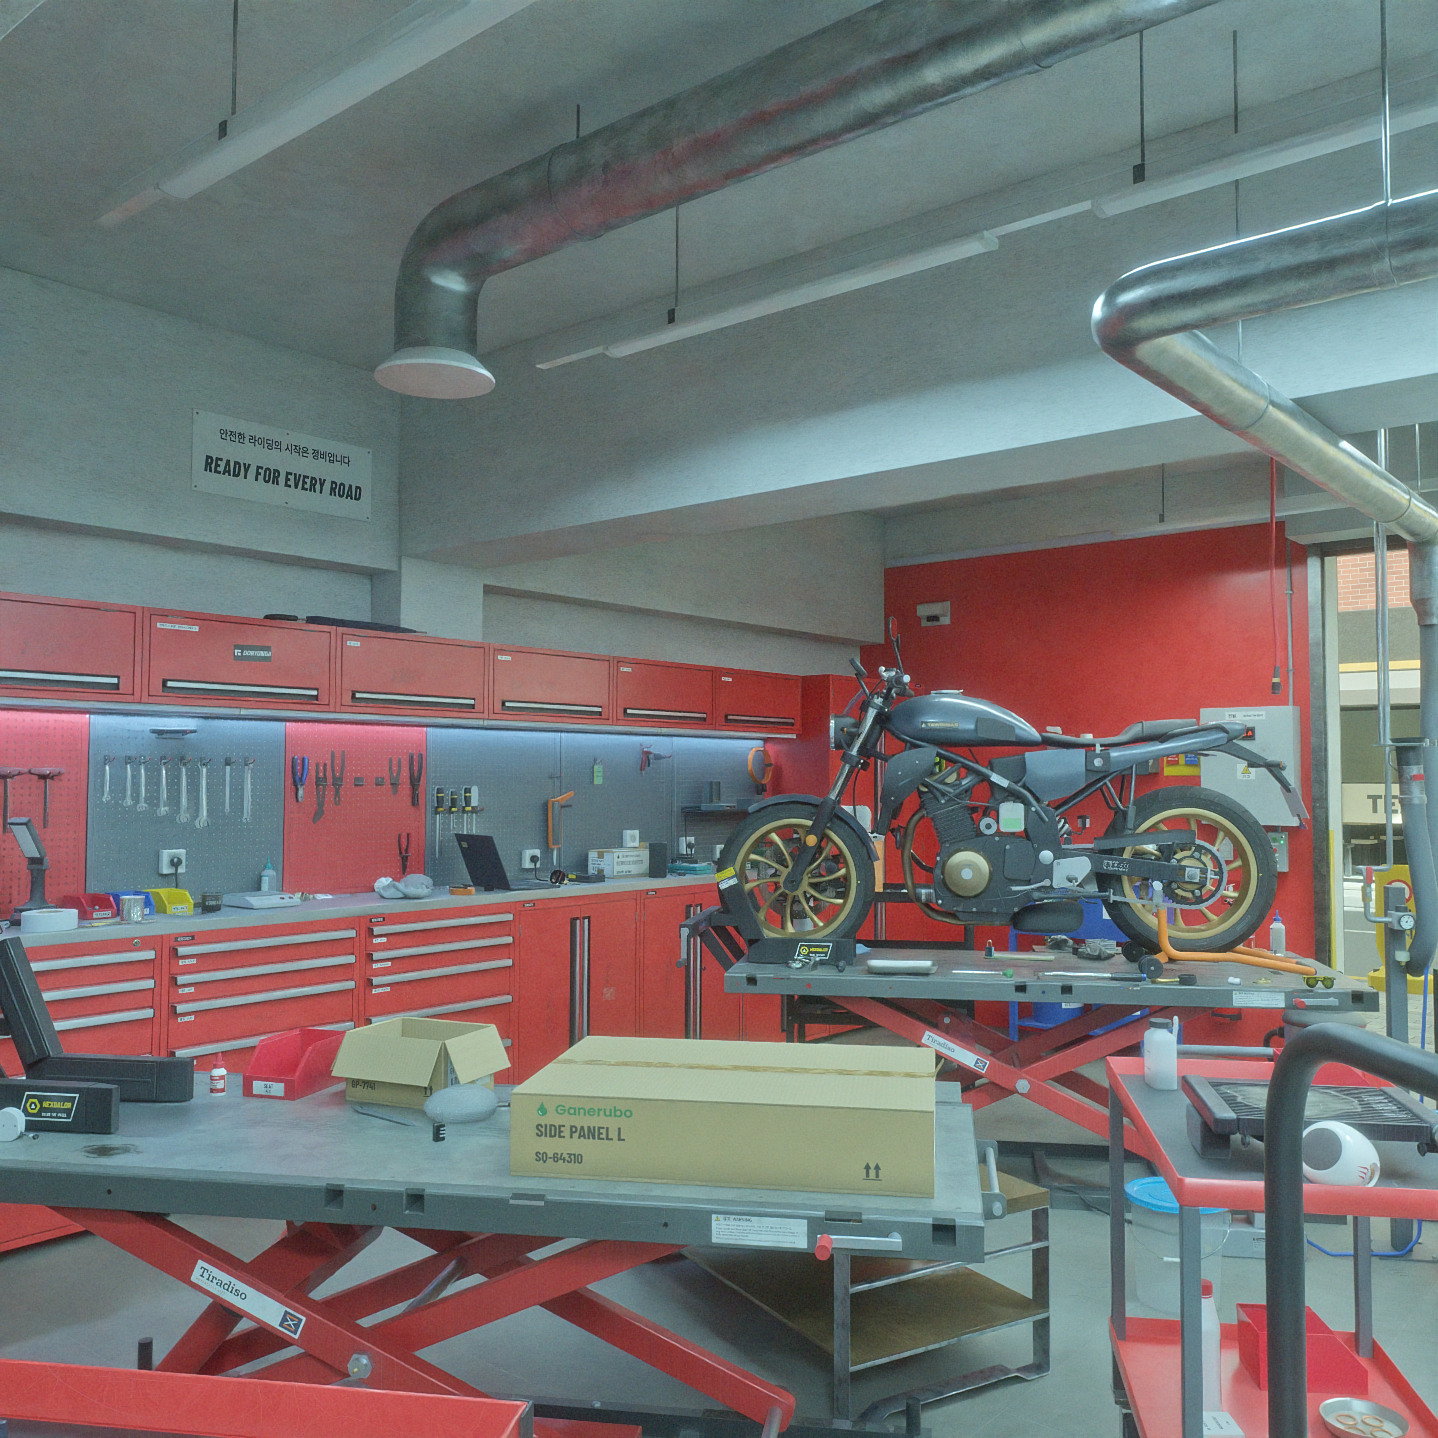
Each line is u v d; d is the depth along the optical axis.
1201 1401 1.967
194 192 2.648
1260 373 3.134
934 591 7.939
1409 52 2.929
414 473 5.285
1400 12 2.776
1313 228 2.005
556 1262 2.374
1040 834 4.566
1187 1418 1.969
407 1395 1.131
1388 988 4.001
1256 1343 2.571
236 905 4.726
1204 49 2.919
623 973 5.871
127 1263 3.844
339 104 2.294
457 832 5.734
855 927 4.747
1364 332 2.987
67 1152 2.471
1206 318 2.135
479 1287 2.399
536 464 4.808
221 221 3.839
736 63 2.982
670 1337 2.830
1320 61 2.967
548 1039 5.510
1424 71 2.927
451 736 5.723
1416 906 3.890
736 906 4.757
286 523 4.939
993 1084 4.493
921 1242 2.116
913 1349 2.934
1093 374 3.410
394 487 5.326
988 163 3.463
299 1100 2.873
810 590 7.559
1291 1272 1.025
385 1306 2.857
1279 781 4.574
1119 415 3.360
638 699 6.265
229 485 4.757
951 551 7.887
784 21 2.816
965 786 4.609
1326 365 3.038
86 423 4.369
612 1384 3.086
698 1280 3.726
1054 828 4.559
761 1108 2.268
